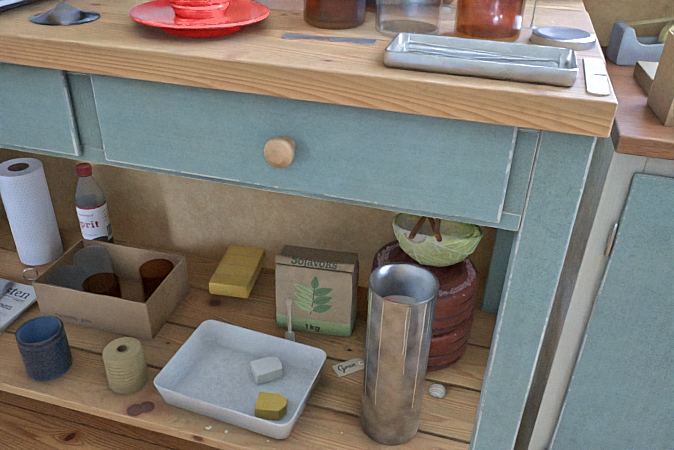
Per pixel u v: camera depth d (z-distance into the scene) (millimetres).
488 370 715
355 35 656
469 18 744
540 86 522
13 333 1212
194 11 628
